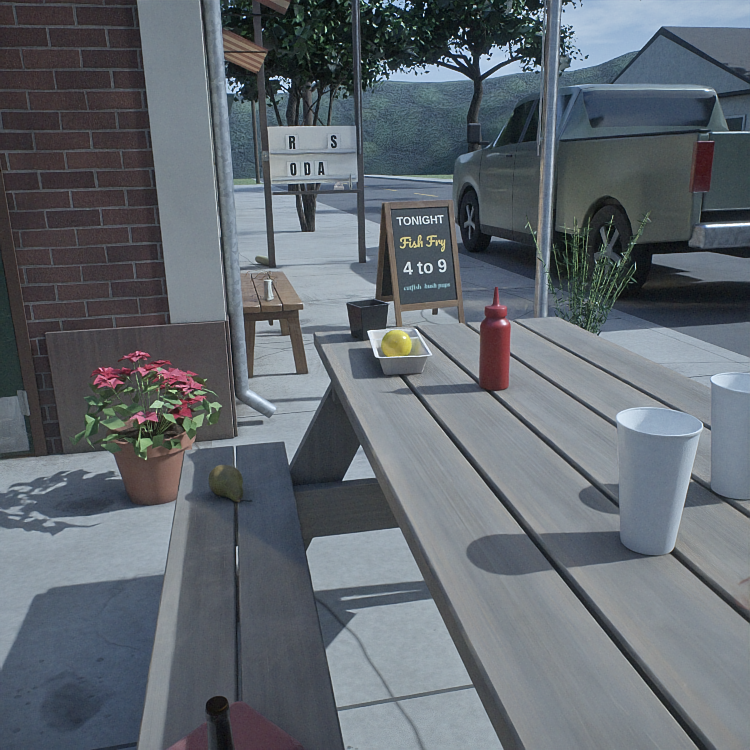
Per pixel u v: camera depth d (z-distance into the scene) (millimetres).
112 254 2988
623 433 831
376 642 1879
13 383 3045
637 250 5940
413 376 1588
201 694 1100
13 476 2945
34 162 2833
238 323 3306
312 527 1898
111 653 1859
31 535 2467
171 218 2992
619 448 849
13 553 2354
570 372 1592
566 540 894
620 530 885
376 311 1899
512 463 1123
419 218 5277
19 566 2276
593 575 818
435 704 1661
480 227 9309
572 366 1638
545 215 3654
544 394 1448
